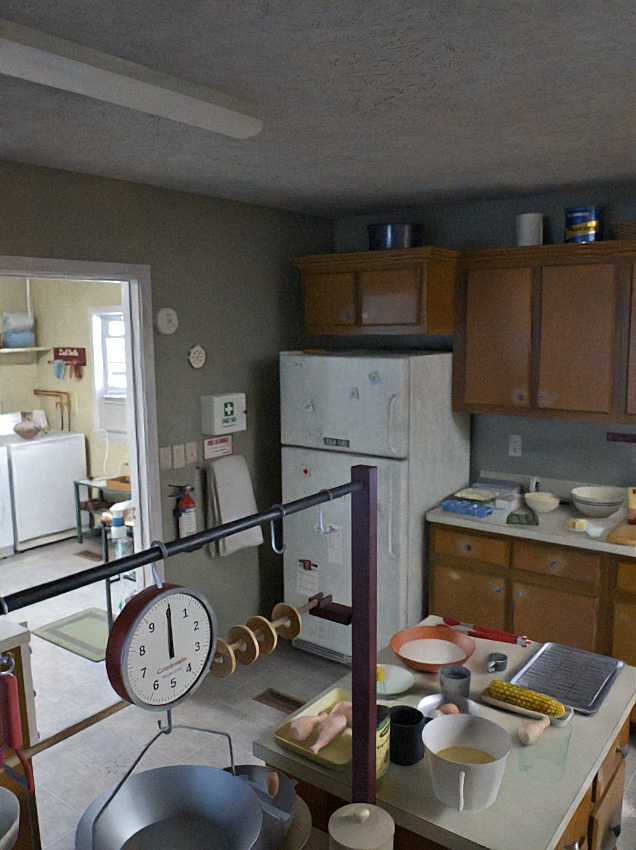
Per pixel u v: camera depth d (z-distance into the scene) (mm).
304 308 3778
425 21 1460
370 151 2603
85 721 906
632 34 1517
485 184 3247
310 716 1571
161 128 2251
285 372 3638
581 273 3146
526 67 1731
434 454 3540
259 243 3786
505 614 3252
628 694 1716
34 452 5683
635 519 3076
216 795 1017
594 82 1837
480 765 1274
